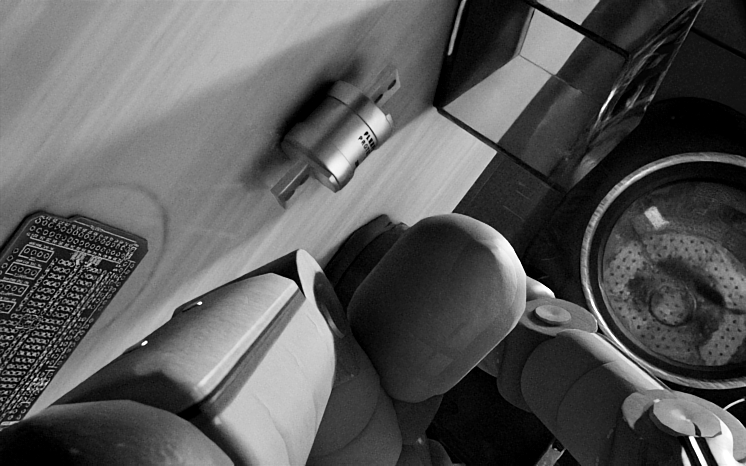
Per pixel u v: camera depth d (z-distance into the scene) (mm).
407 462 108
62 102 183
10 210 191
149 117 211
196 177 246
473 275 94
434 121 378
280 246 325
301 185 269
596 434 109
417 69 327
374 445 101
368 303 102
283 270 86
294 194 269
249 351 58
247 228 292
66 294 225
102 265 230
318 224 342
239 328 60
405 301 97
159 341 57
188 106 221
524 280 101
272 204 297
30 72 171
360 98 261
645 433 100
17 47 164
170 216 247
